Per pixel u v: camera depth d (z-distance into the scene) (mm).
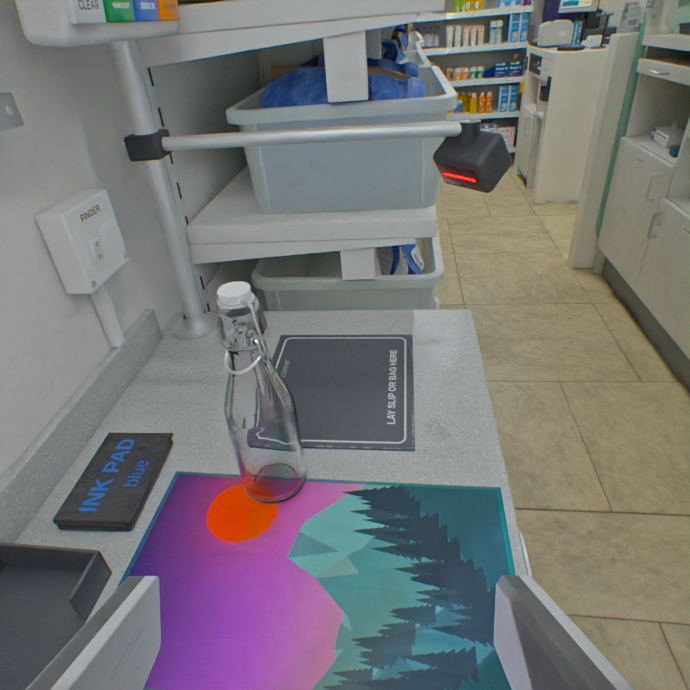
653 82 2131
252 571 393
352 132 539
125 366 608
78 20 363
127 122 637
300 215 736
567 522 1410
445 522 416
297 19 571
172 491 468
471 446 488
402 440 500
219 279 893
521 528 1407
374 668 327
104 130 588
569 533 1380
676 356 1901
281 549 407
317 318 718
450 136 531
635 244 2124
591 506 1448
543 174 3485
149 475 467
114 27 418
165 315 740
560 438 1682
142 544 421
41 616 373
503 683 314
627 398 1818
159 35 502
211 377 618
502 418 1786
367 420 528
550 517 1428
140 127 561
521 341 2177
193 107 781
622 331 2178
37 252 480
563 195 3548
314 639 345
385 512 430
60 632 362
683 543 1329
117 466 480
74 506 443
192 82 777
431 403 546
